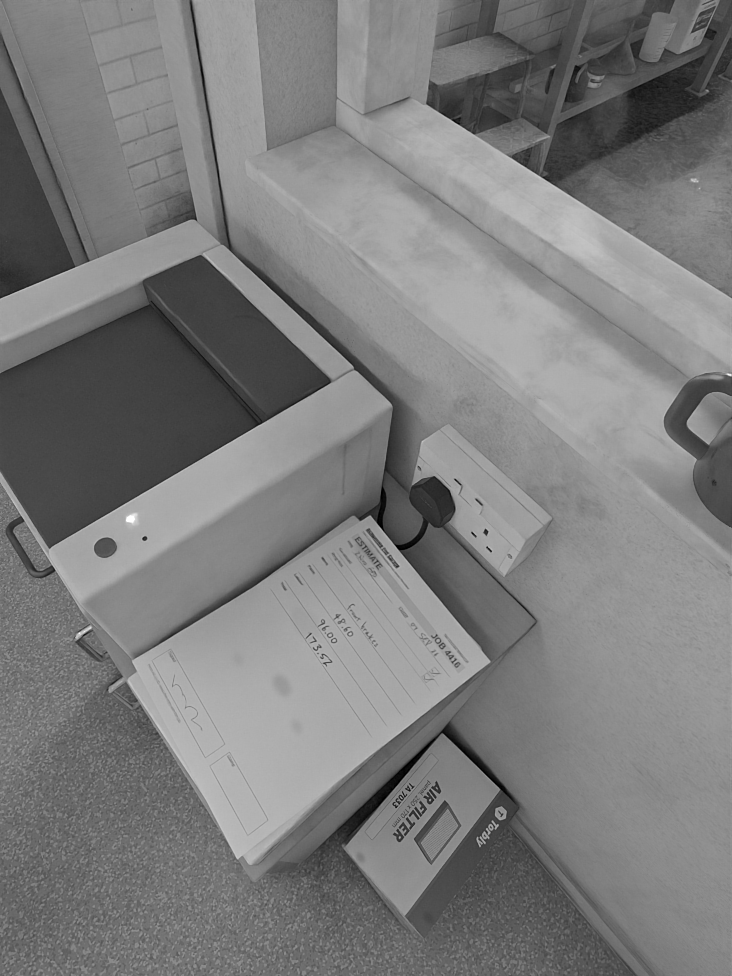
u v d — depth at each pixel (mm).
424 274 540
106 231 1723
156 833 1269
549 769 946
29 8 1276
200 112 674
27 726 1364
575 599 633
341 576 672
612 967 1190
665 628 545
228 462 568
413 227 574
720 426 465
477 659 630
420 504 656
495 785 1165
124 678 657
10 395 640
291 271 733
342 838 1281
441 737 1206
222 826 540
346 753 577
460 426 628
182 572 563
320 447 583
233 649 624
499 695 944
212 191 752
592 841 968
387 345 654
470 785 1163
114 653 668
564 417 462
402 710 600
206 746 574
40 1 1280
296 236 680
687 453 450
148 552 516
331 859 1260
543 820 1103
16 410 630
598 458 452
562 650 713
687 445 426
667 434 458
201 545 552
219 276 702
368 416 606
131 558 512
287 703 598
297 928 1197
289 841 583
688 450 429
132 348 683
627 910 1013
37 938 1168
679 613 520
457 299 525
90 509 574
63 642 1466
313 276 698
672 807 709
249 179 693
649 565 517
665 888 846
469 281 538
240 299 684
